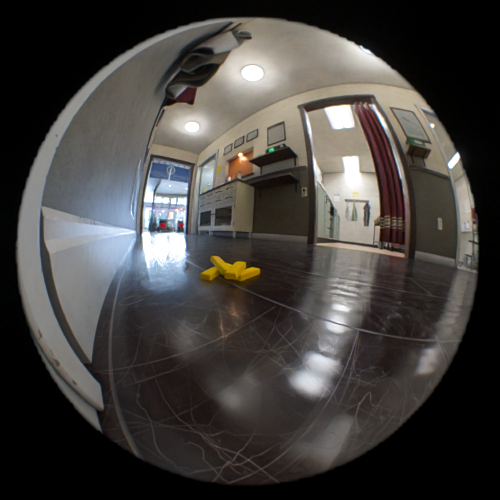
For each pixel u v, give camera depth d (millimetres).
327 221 2059
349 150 2219
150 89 74
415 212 513
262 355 65
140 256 304
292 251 617
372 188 2823
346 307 112
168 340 66
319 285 183
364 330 70
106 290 94
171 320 88
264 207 1849
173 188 7205
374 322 75
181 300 123
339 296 141
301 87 902
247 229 1936
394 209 700
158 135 2049
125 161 186
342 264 345
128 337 54
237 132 2141
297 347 70
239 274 195
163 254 362
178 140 2496
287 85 930
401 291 116
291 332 86
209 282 182
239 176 1721
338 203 3822
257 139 1810
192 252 434
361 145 1801
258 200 1915
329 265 328
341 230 3859
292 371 51
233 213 1755
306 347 69
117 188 180
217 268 220
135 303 96
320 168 3715
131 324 67
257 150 1838
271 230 1796
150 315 87
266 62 501
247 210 1886
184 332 78
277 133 1524
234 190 1719
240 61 499
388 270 256
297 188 1472
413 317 52
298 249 732
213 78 815
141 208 2579
